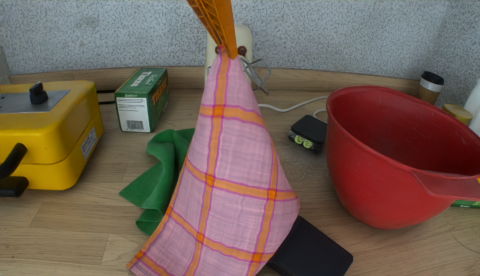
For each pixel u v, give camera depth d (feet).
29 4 1.631
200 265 0.798
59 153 0.969
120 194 1.111
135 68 1.987
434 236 0.970
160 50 1.991
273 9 1.907
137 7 1.786
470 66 1.780
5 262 0.752
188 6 1.834
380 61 2.213
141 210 1.053
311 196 1.186
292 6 1.904
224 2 0.488
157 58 2.022
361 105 1.252
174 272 0.808
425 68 2.285
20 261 0.764
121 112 1.470
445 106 1.343
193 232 0.828
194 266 0.808
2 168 0.787
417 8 1.951
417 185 0.712
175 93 2.043
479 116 1.346
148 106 1.453
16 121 0.925
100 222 0.973
